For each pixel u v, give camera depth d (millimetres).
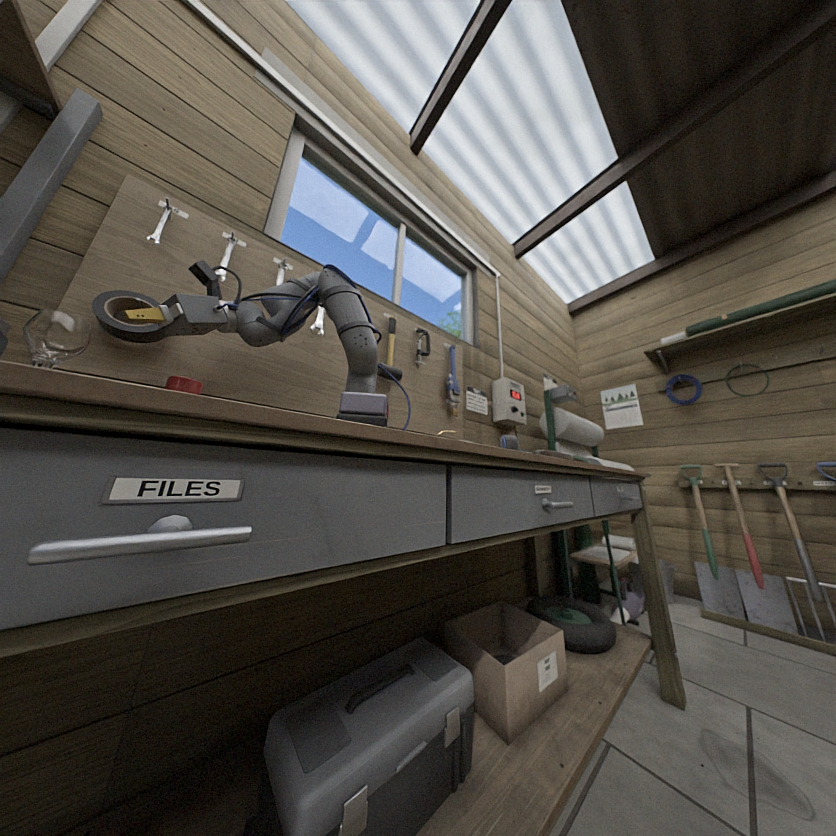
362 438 294
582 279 2755
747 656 1254
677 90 1438
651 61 1345
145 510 193
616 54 1339
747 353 1922
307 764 398
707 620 1587
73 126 612
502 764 567
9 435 162
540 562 1475
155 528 192
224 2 961
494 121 1594
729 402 1944
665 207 2031
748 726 884
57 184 594
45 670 478
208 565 209
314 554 261
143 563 187
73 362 556
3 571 152
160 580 191
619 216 2099
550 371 2321
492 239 2064
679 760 768
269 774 429
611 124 1588
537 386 2085
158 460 202
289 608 736
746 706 965
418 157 1602
